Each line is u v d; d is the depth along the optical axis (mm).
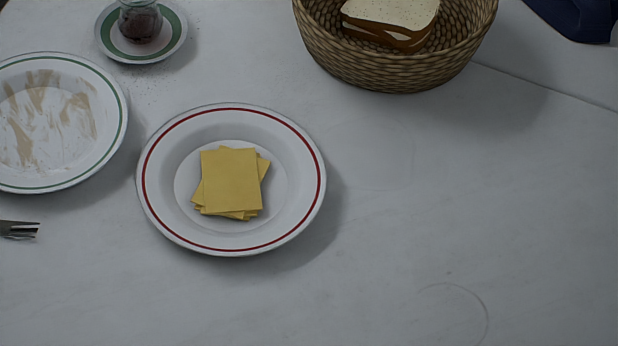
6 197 1352
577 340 1282
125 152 1398
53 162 1378
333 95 1465
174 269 1309
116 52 1473
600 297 1315
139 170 1357
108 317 1269
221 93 1458
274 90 1465
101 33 1488
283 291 1300
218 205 1341
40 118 1415
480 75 1497
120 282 1295
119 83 1459
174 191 1363
